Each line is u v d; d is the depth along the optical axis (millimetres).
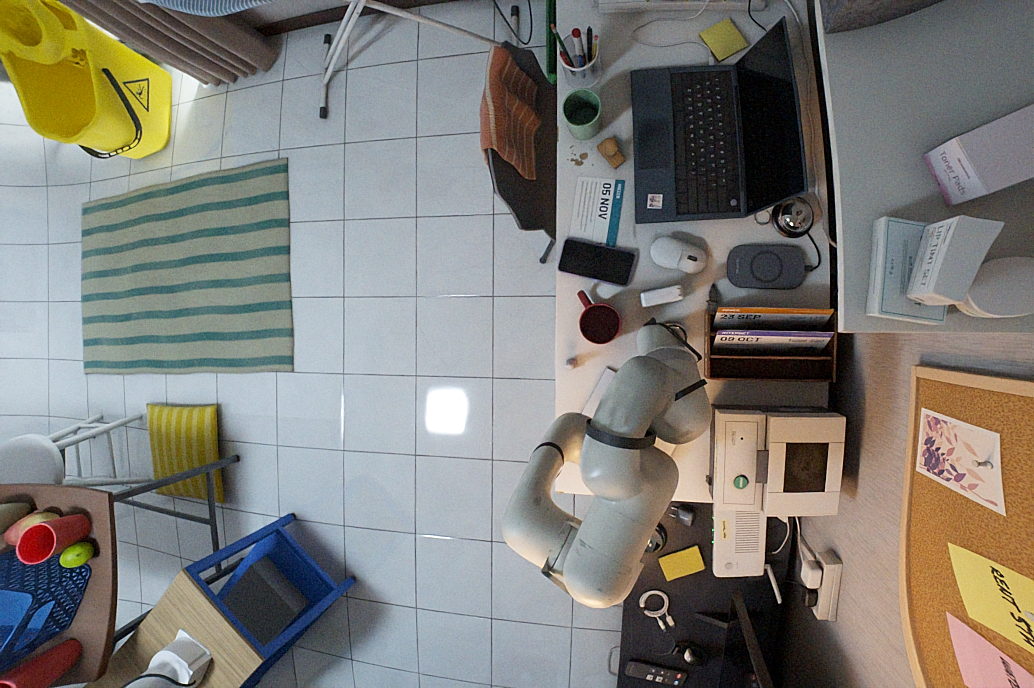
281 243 2149
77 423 2458
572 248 1136
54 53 1889
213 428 2180
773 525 1244
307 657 2159
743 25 1063
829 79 536
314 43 2125
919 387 690
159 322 2303
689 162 1079
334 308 2106
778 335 984
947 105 510
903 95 518
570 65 1072
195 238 2252
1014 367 541
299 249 2139
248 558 2039
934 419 639
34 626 1525
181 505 2295
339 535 2109
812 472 994
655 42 1106
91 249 2414
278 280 2153
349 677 2114
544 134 1420
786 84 863
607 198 1130
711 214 1070
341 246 2098
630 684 1319
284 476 2163
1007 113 501
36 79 1997
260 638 1922
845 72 531
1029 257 474
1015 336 539
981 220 426
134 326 2342
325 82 2066
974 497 576
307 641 2156
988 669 609
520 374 1941
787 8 1039
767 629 1241
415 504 2036
